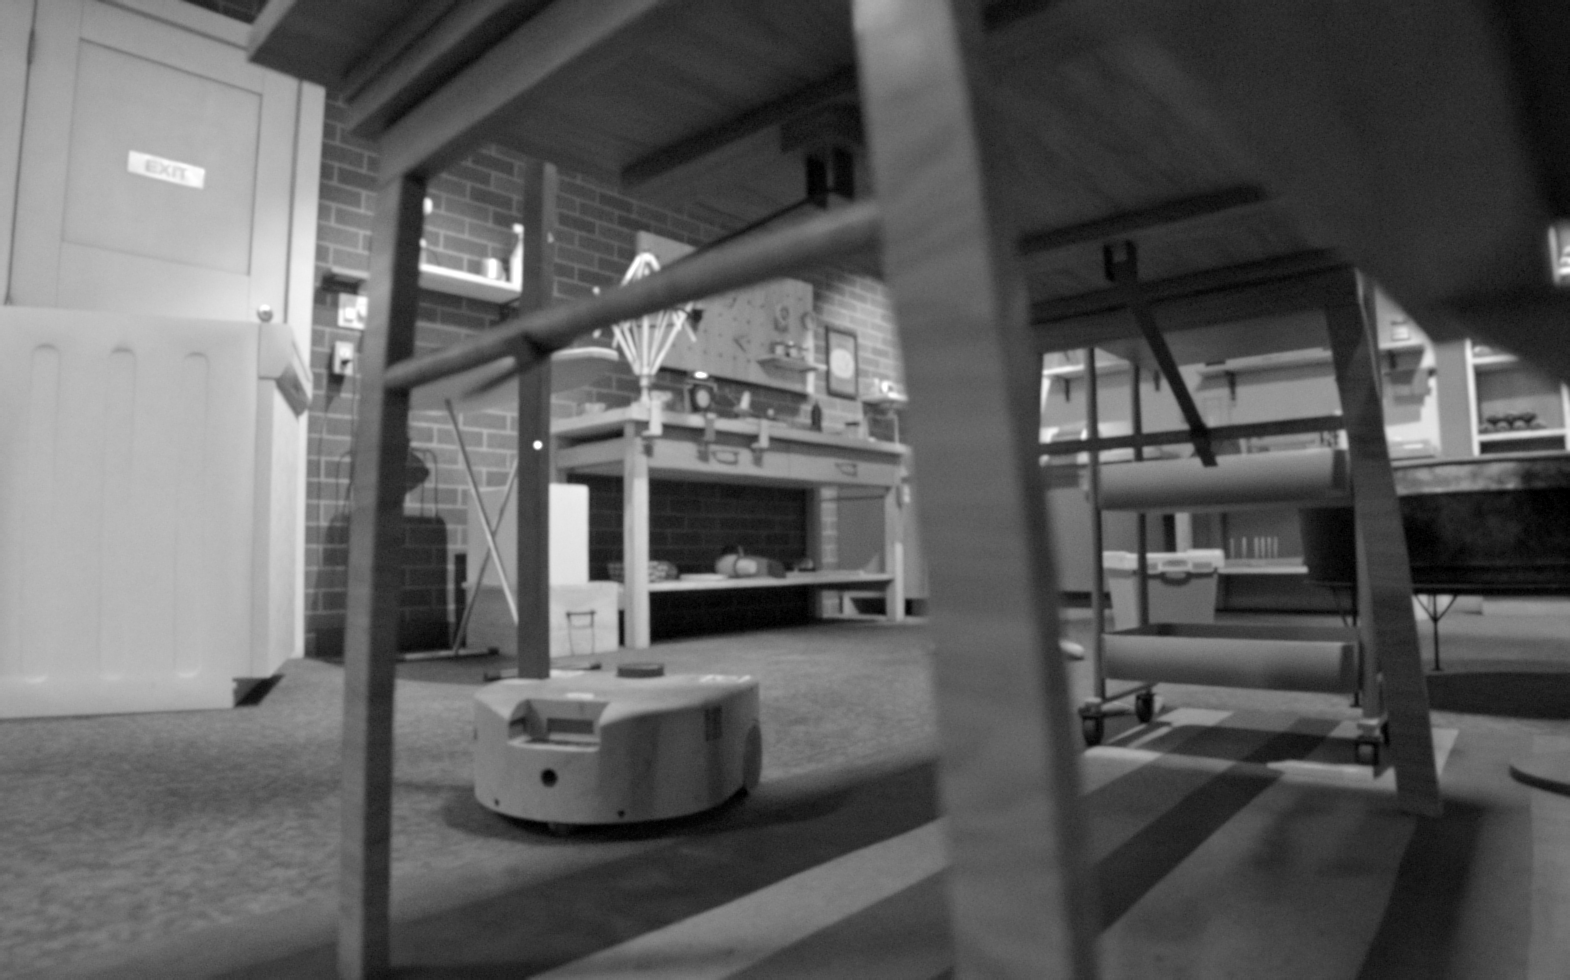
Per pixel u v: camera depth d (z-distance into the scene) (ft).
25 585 5.774
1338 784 3.886
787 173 2.935
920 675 8.049
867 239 1.163
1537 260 0.746
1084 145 2.716
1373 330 4.752
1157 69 0.454
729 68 2.267
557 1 1.672
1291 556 14.996
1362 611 4.137
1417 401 13.784
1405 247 0.720
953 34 1.067
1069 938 0.925
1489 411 13.080
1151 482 4.756
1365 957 2.208
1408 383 13.681
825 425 16.504
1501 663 7.464
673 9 1.482
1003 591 0.995
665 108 2.474
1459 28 0.404
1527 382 12.756
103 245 8.293
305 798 3.914
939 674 1.046
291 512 7.826
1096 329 4.383
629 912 2.688
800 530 15.831
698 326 14.107
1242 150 0.547
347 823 2.171
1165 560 8.892
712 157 2.640
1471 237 0.692
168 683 6.093
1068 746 0.979
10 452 5.778
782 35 2.117
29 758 4.525
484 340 1.790
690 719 3.518
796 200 3.169
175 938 2.393
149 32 8.604
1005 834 0.978
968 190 1.045
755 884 2.930
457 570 10.987
